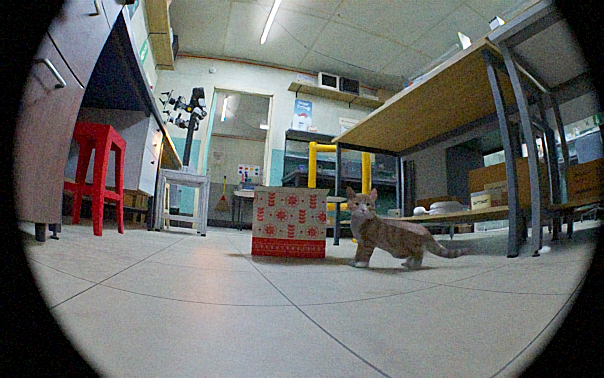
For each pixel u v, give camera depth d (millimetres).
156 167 1746
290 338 235
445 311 292
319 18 3043
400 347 202
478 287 388
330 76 4128
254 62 4026
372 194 853
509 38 693
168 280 411
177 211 3205
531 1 1817
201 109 2120
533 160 628
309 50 3751
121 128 1340
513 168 706
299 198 1094
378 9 2785
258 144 7857
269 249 1040
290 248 1048
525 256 617
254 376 149
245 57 3937
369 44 3515
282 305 361
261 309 332
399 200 2187
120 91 1133
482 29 2696
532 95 972
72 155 1181
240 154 7624
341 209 2912
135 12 1858
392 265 813
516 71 689
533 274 372
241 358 177
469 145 1958
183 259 686
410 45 3399
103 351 114
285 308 346
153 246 852
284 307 351
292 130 3763
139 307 240
